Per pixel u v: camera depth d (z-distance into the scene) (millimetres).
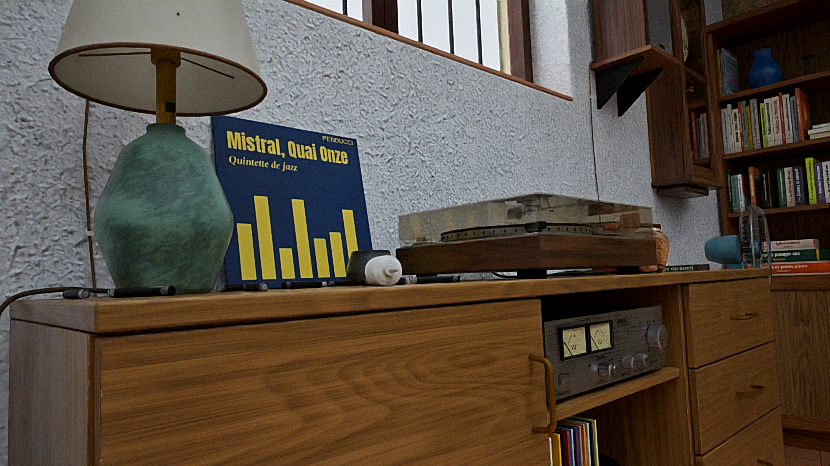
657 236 1218
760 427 1399
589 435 937
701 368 1175
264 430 491
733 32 2667
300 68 1095
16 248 757
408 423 606
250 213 955
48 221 784
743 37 2730
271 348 503
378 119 1223
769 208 2491
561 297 1378
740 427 1302
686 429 1152
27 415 610
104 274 827
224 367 471
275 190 1001
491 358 710
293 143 1055
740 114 2581
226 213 690
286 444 505
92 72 744
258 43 1036
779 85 2452
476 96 1464
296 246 1000
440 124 1359
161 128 686
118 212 622
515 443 729
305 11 1115
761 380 1435
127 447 416
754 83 2601
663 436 1186
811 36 2600
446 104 1380
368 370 575
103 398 408
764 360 1465
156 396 433
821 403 2293
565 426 916
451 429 650
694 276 1179
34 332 589
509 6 1951
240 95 813
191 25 623
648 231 1237
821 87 2482
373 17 1439
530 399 759
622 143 2016
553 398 735
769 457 1427
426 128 1324
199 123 946
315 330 536
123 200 625
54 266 785
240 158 970
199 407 454
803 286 2343
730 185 2611
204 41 627
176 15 617
